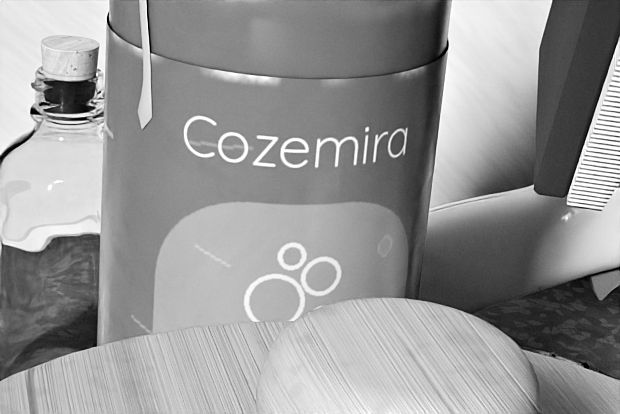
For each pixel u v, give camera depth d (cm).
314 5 25.3
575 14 8.0
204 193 26.7
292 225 26.7
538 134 8.8
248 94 25.8
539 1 50.5
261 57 25.6
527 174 52.9
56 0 49.6
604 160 8.3
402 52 26.4
